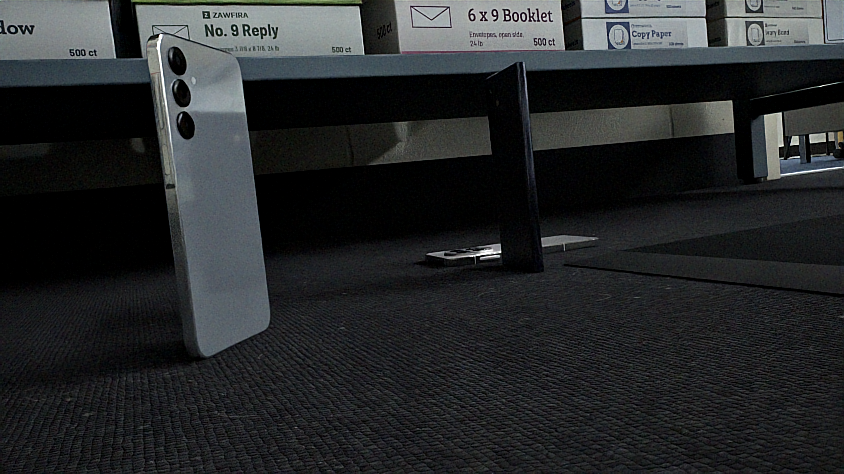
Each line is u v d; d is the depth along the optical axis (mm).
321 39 747
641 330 308
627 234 744
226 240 367
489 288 472
